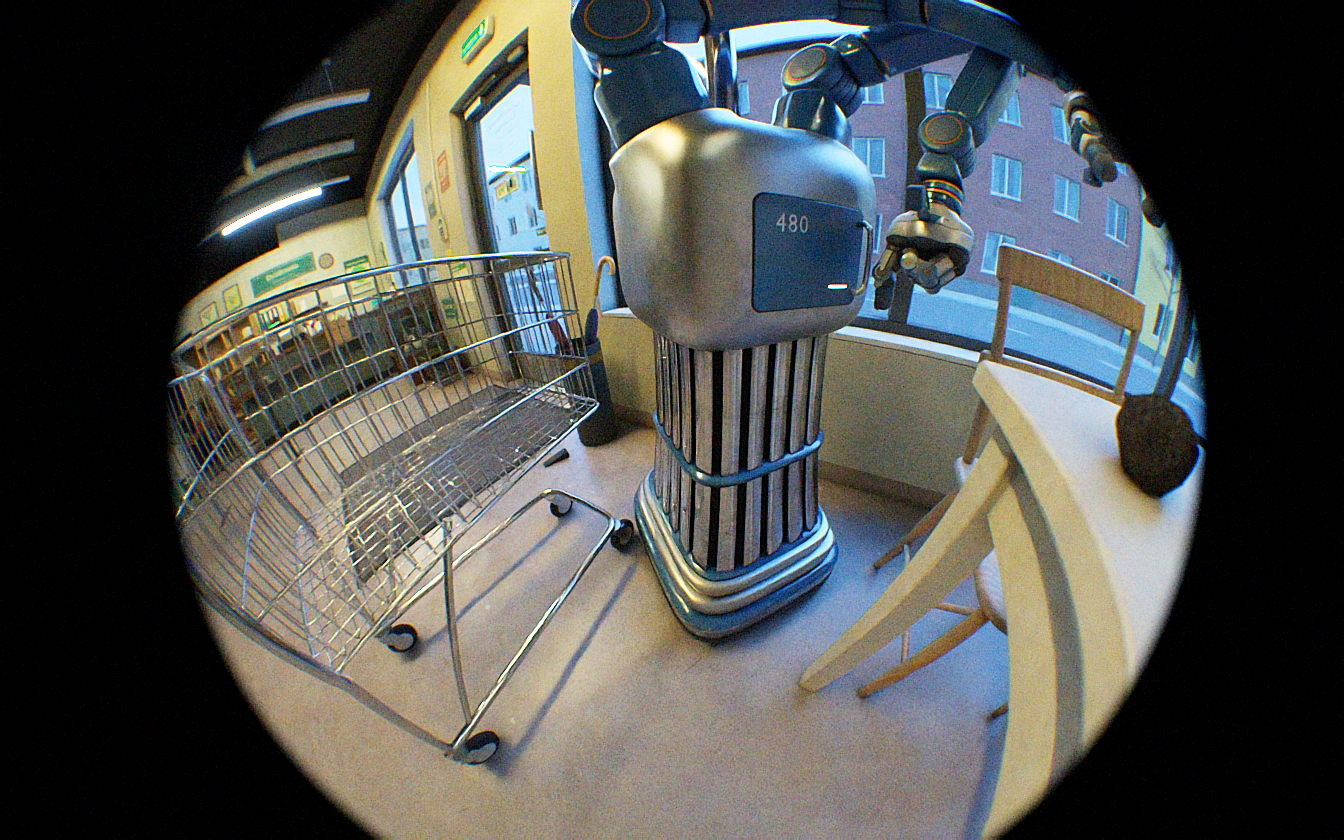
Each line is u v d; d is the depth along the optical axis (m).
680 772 0.377
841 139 0.303
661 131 0.226
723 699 0.507
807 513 0.606
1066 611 0.057
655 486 0.754
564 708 0.486
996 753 0.220
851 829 0.216
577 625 0.668
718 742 0.427
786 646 0.596
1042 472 0.080
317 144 0.910
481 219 1.535
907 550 0.601
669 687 0.537
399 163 1.816
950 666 0.449
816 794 0.302
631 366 1.322
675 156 0.226
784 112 0.305
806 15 0.155
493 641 0.607
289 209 1.613
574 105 0.764
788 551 0.599
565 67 0.670
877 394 0.816
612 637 0.643
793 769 0.358
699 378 0.414
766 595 0.594
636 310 0.446
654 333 0.524
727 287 0.290
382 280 3.582
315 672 0.118
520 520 0.984
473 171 1.345
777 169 0.236
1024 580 0.095
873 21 0.136
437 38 0.670
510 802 0.278
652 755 0.408
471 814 0.224
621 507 1.031
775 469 0.502
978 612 0.277
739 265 0.279
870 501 0.954
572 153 0.891
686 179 0.233
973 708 0.341
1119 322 0.198
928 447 0.791
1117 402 0.234
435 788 0.246
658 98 0.219
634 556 0.855
